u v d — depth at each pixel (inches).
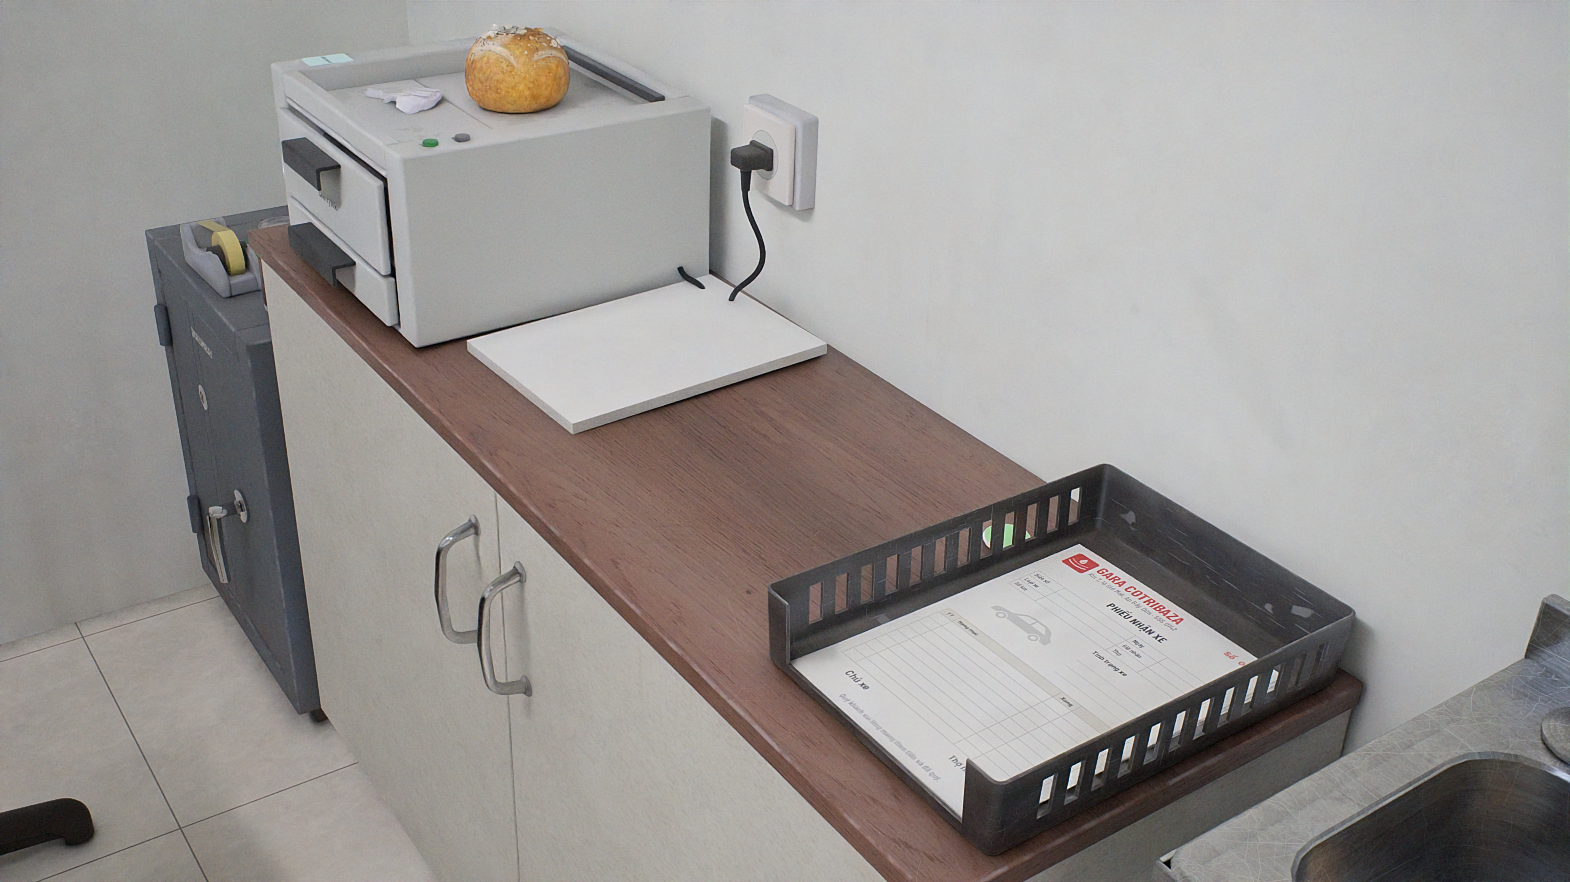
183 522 99.03
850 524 52.78
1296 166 43.97
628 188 65.30
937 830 40.15
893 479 55.49
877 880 40.79
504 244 63.03
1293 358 45.74
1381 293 42.73
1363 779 36.94
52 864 79.90
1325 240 43.79
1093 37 49.02
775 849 45.18
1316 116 43.02
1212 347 48.18
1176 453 50.56
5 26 81.70
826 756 42.48
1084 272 51.95
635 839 53.76
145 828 82.33
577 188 63.89
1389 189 41.72
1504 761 37.98
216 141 90.34
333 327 66.06
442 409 58.79
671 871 51.87
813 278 65.19
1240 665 46.25
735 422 58.73
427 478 62.22
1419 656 44.73
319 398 71.83
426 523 63.72
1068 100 50.58
